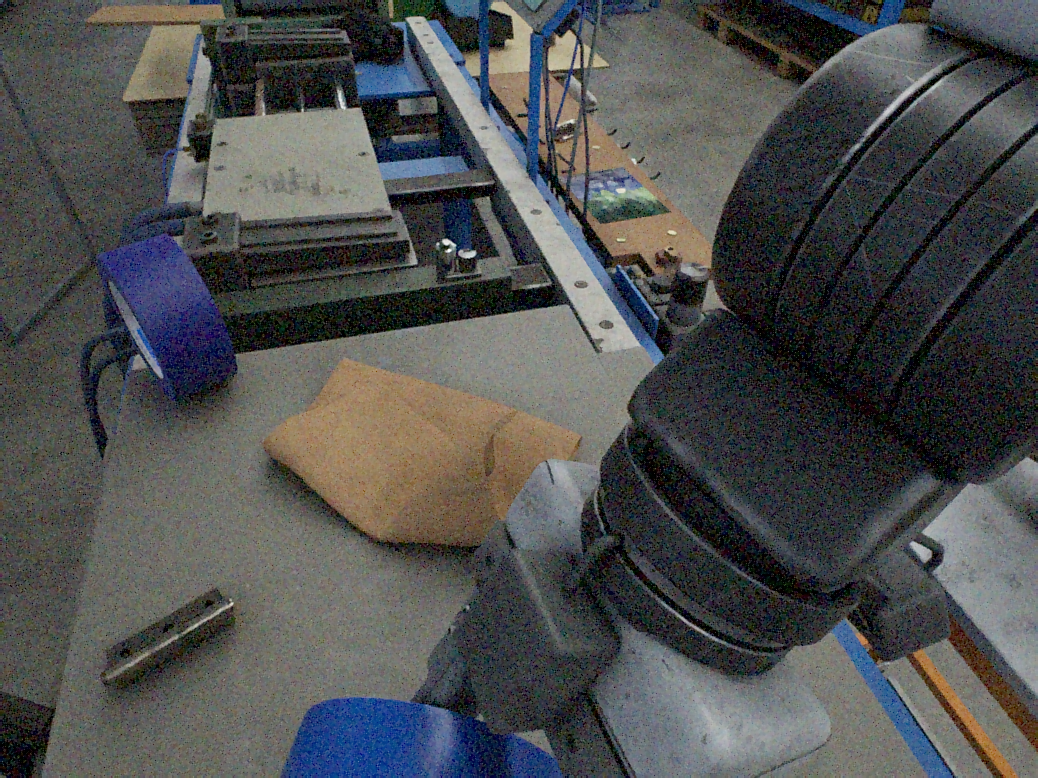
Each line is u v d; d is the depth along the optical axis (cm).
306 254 63.3
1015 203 10.7
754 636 15.2
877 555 13.4
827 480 13.7
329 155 84.2
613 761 16.0
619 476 16.2
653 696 15.3
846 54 12.9
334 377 52.2
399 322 65.0
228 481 46.7
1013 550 55.2
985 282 10.9
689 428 15.3
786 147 13.0
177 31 209.8
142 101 166.8
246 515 44.6
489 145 106.1
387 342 58.3
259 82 110.1
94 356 198.5
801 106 12.9
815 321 13.6
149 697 35.8
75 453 170.5
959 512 58.0
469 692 25.0
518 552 17.2
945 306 11.3
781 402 14.7
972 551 55.1
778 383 14.8
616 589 16.0
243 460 48.2
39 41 421.9
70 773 33.1
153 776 33.0
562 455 46.9
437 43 145.4
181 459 48.2
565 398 53.5
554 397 53.5
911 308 11.7
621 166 121.1
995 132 11.2
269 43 109.0
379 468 45.3
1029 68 12.0
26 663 130.6
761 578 14.2
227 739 34.3
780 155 13.1
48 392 186.9
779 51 388.2
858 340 12.8
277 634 38.5
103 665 37.1
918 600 20.3
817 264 12.9
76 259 237.2
